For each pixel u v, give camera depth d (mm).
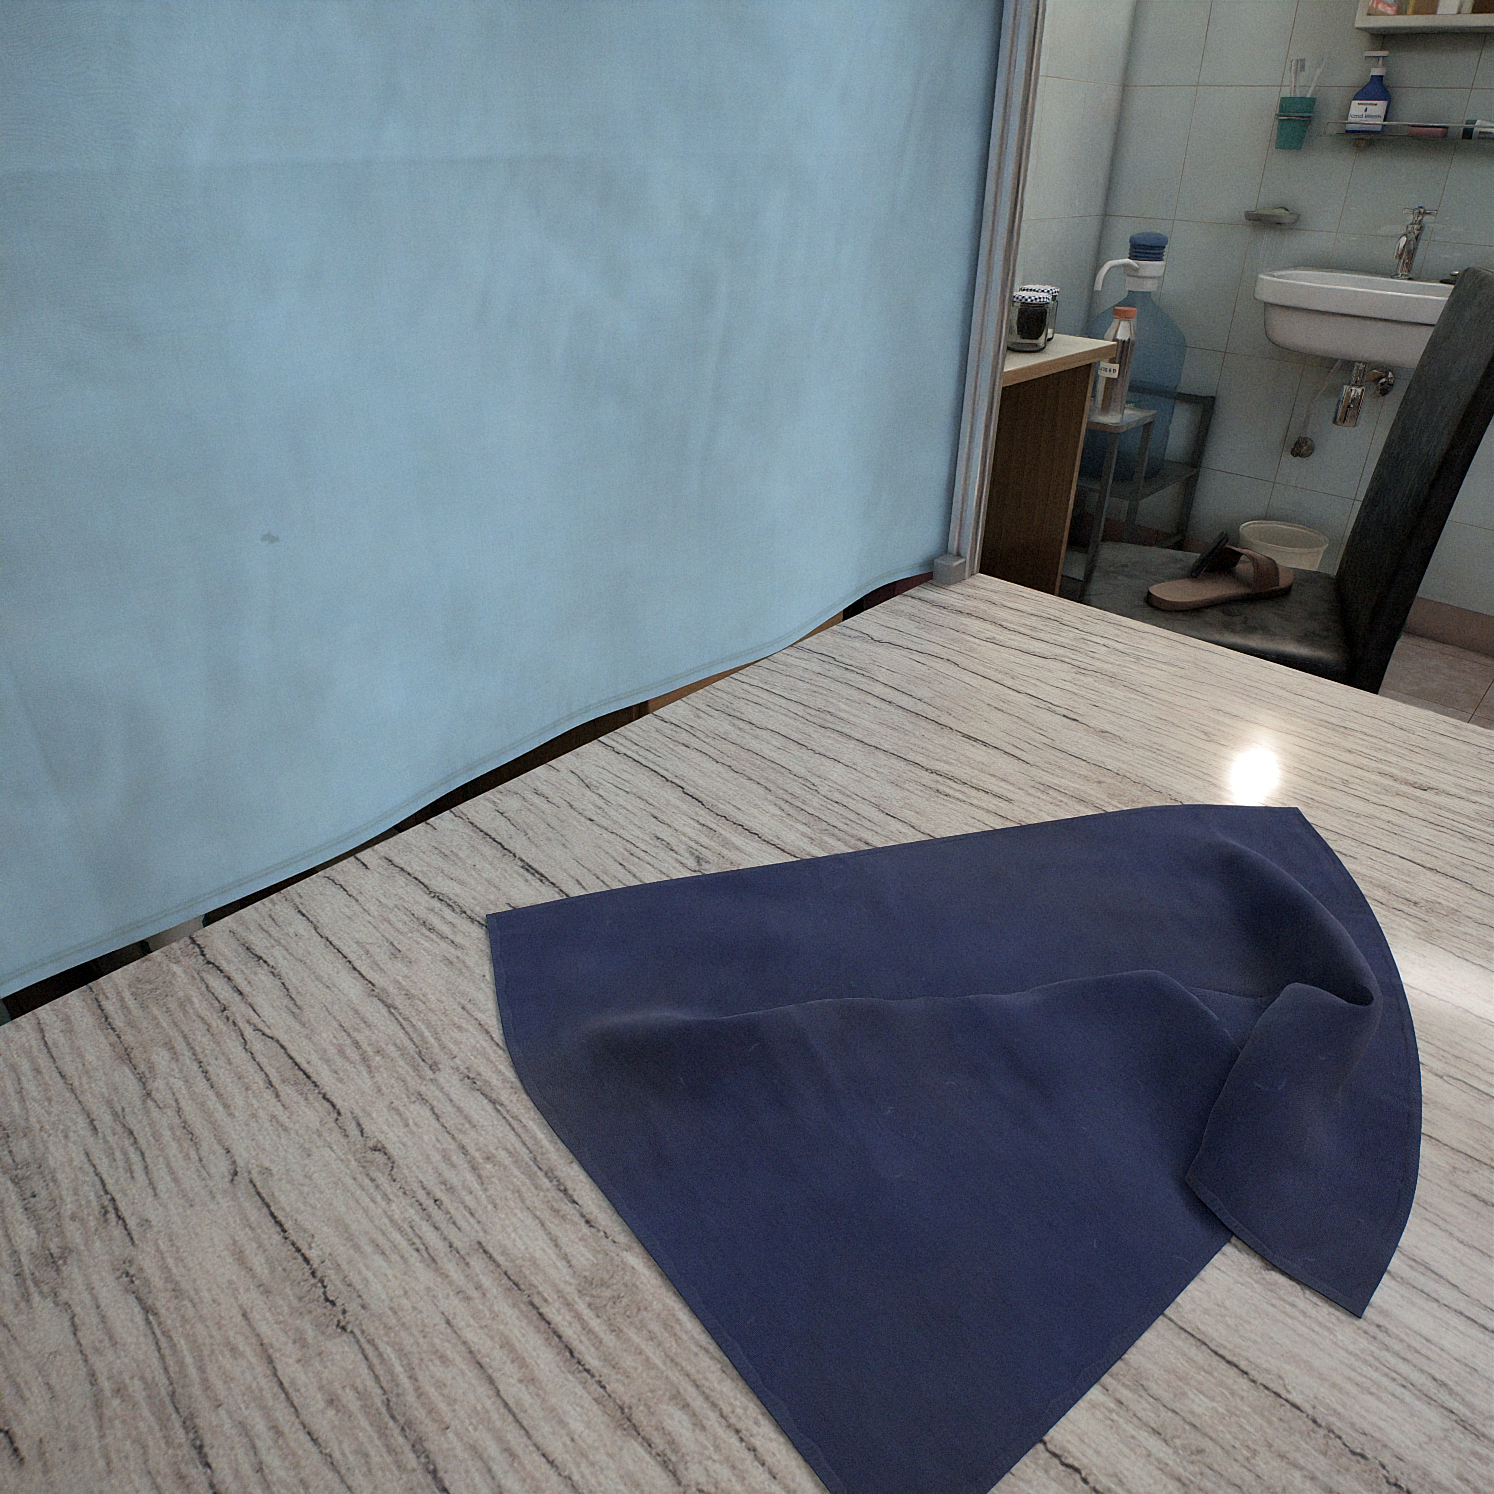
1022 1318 297
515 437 494
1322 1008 355
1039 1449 267
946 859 488
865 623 726
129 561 376
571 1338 292
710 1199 331
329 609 443
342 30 368
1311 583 1616
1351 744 586
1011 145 647
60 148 315
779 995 411
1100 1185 335
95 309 338
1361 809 529
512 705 552
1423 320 1964
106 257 335
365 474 437
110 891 419
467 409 467
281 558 417
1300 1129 337
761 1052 370
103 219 330
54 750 383
